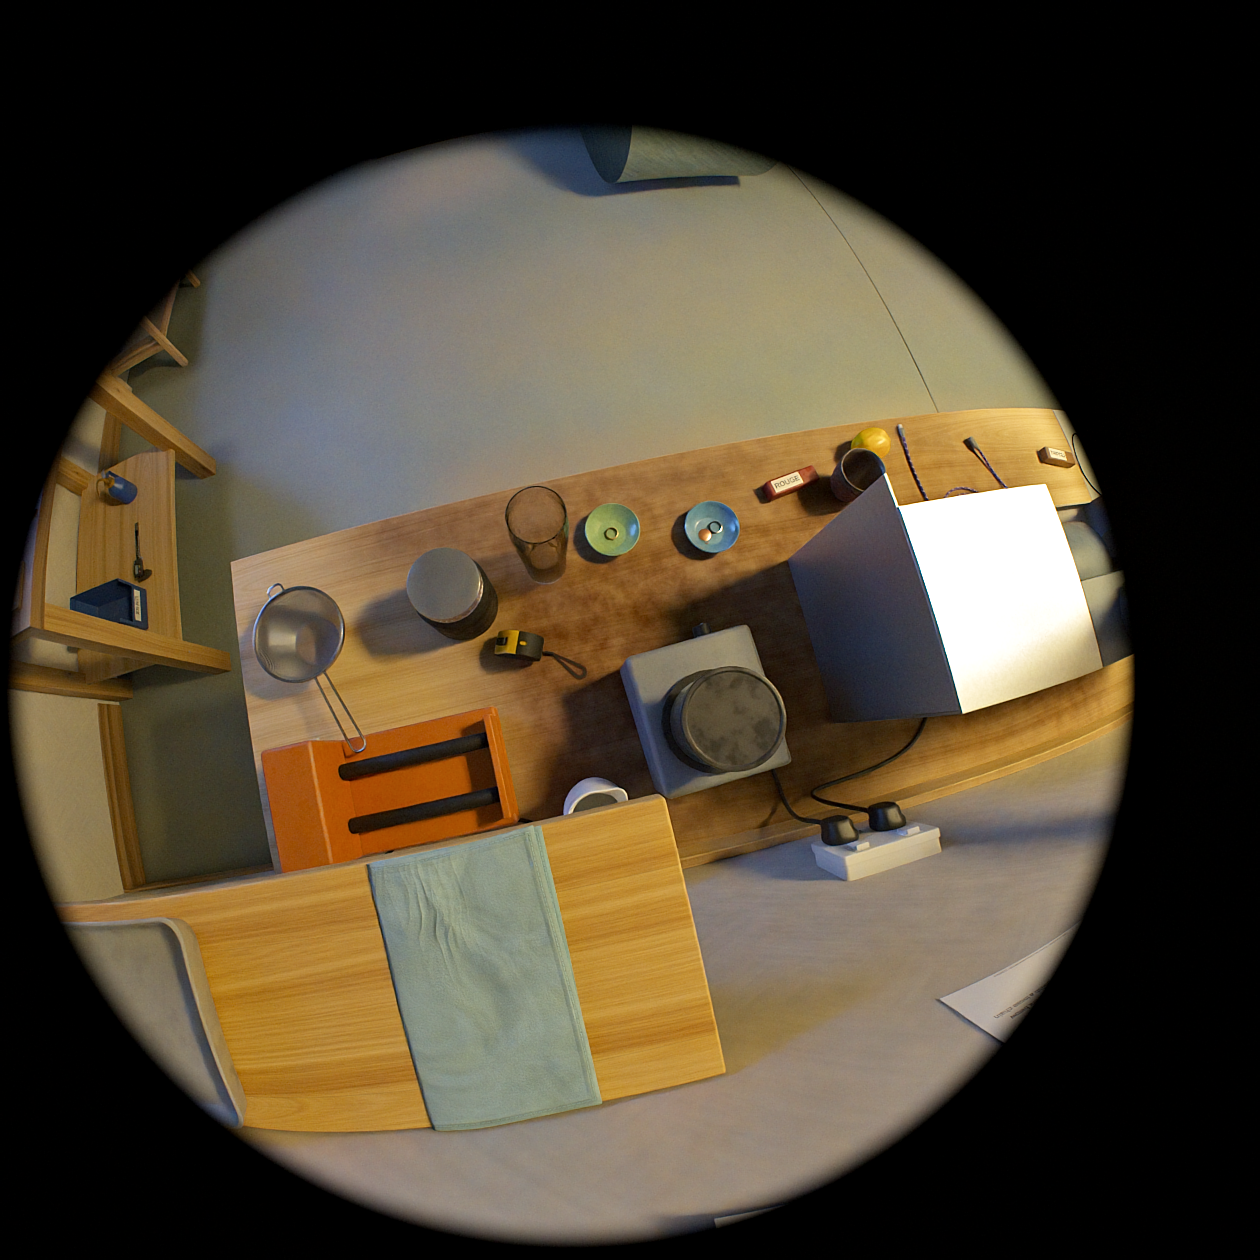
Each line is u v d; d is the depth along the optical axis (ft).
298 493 5.726
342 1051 0.825
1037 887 1.076
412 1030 0.823
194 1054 0.813
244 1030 0.831
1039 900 1.013
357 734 2.408
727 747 1.728
